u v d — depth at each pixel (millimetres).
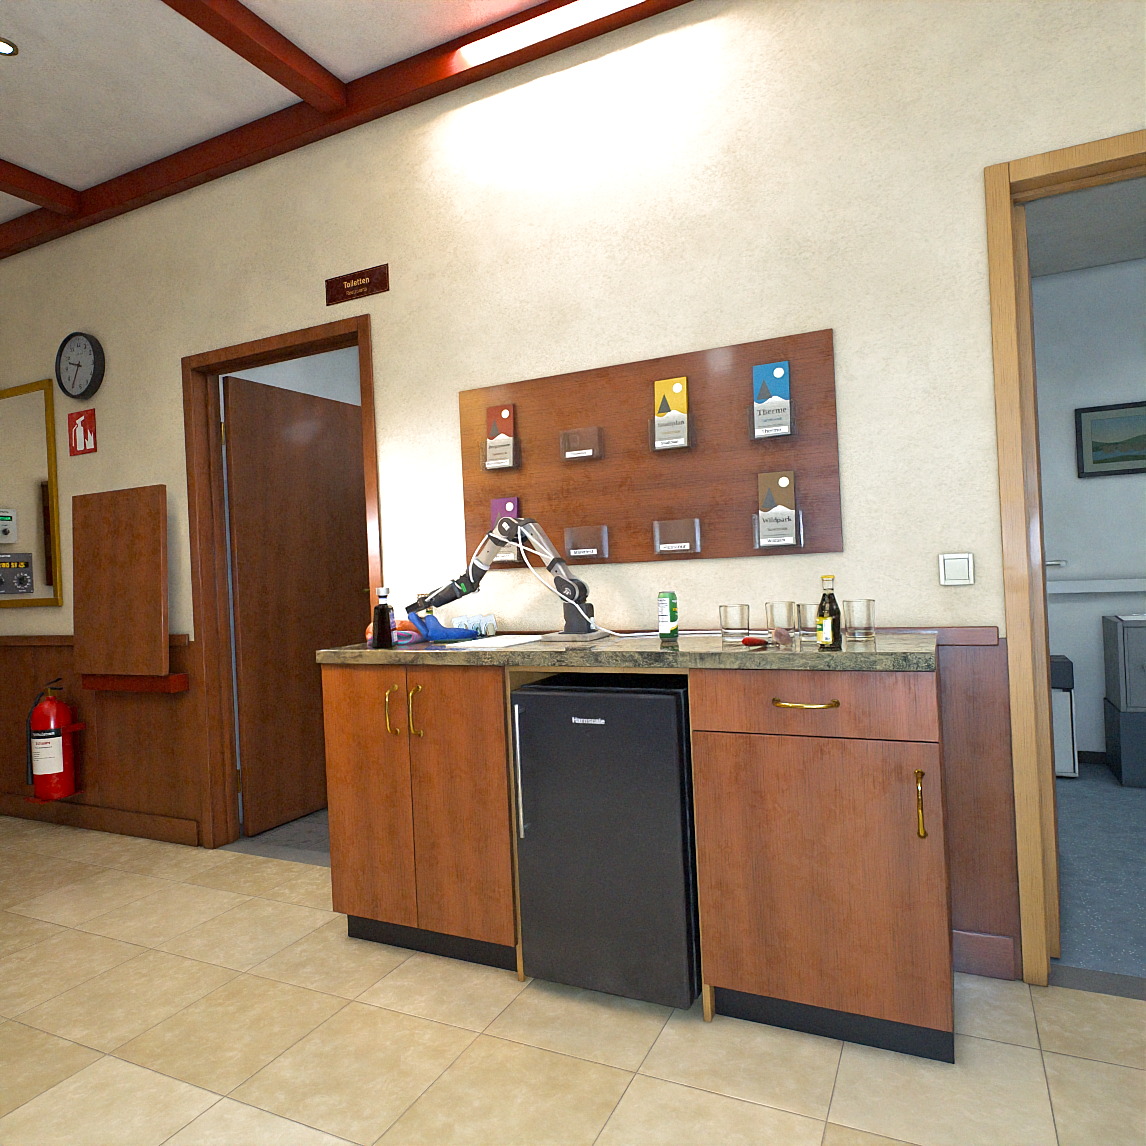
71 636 3641
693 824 1932
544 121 2530
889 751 1662
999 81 1968
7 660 3897
